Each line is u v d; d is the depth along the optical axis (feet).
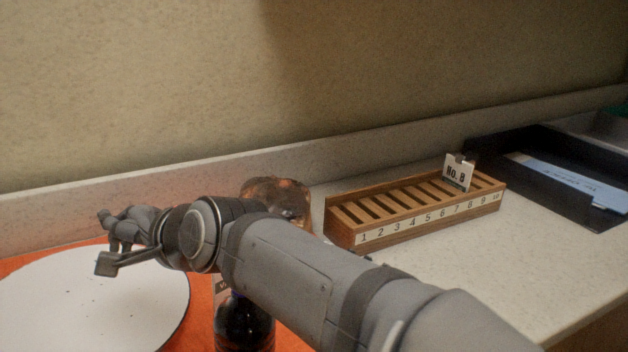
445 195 2.634
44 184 2.338
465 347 0.610
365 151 3.195
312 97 2.942
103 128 2.369
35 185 2.318
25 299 1.952
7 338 1.761
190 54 2.434
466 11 3.311
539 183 2.936
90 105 2.291
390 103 3.313
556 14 3.843
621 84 4.656
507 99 3.990
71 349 1.733
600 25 4.237
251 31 2.551
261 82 2.712
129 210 1.624
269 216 1.091
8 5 1.955
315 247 0.916
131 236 1.533
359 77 3.069
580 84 4.480
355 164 3.199
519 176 3.055
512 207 2.925
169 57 2.386
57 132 2.266
